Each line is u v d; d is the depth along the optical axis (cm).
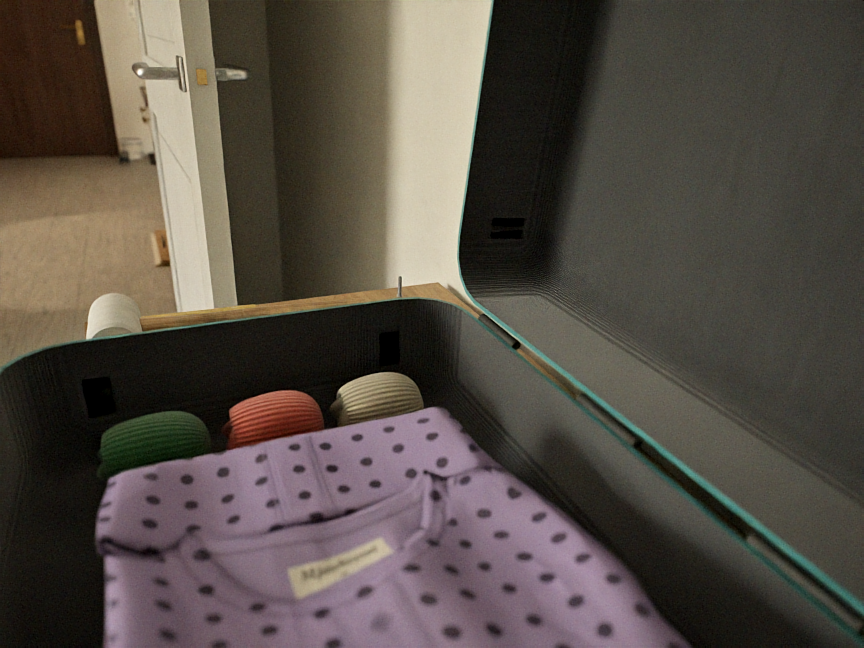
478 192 59.3
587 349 51.0
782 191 41.2
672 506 36.8
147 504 35.6
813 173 39.3
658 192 50.8
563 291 61.4
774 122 41.4
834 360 38.8
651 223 51.7
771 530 32.2
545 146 60.2
